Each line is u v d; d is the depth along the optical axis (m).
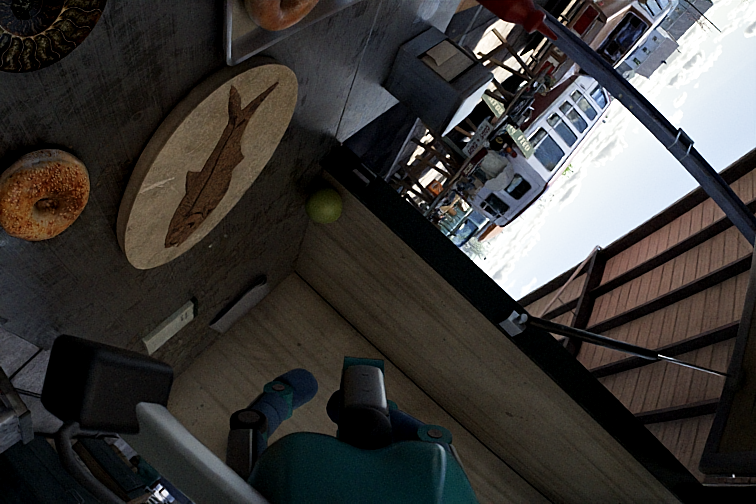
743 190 6.581
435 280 0.991
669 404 5.744
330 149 0.918
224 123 0.490
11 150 0.288
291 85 0.545
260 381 1.366
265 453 0.121
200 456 0.095
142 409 0.089
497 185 7.928
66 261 0.455
